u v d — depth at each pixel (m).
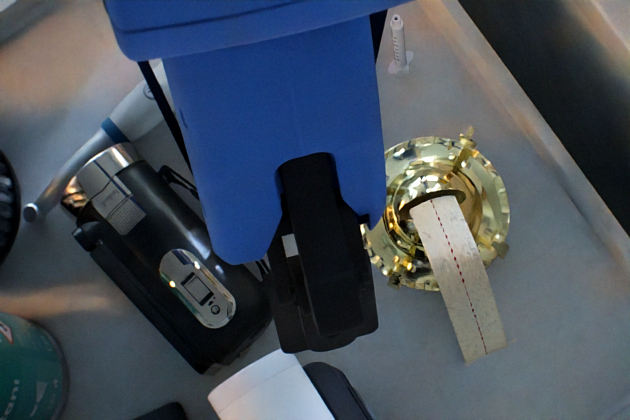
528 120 0.681
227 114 0.286
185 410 0.678
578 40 0.743
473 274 0.618
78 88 0.713
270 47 0.276
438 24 0.709
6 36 0.719
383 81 0.706
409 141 0.674
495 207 0.665
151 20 0.208
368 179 0.316
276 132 0.294
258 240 0.322
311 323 0.378
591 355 0.675
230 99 0.283
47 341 0.661
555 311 0.680
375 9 0.220
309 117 0.293
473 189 0.659
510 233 0.688
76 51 0.717
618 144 0.806
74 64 0.715
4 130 0.710
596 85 0.767
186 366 0.682
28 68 0.716
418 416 0.672
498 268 0.685
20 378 0.593
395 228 0.653
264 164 0.300
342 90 0.292
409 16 0.712
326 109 0.293
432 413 0.672
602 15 0.638
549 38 0.800
